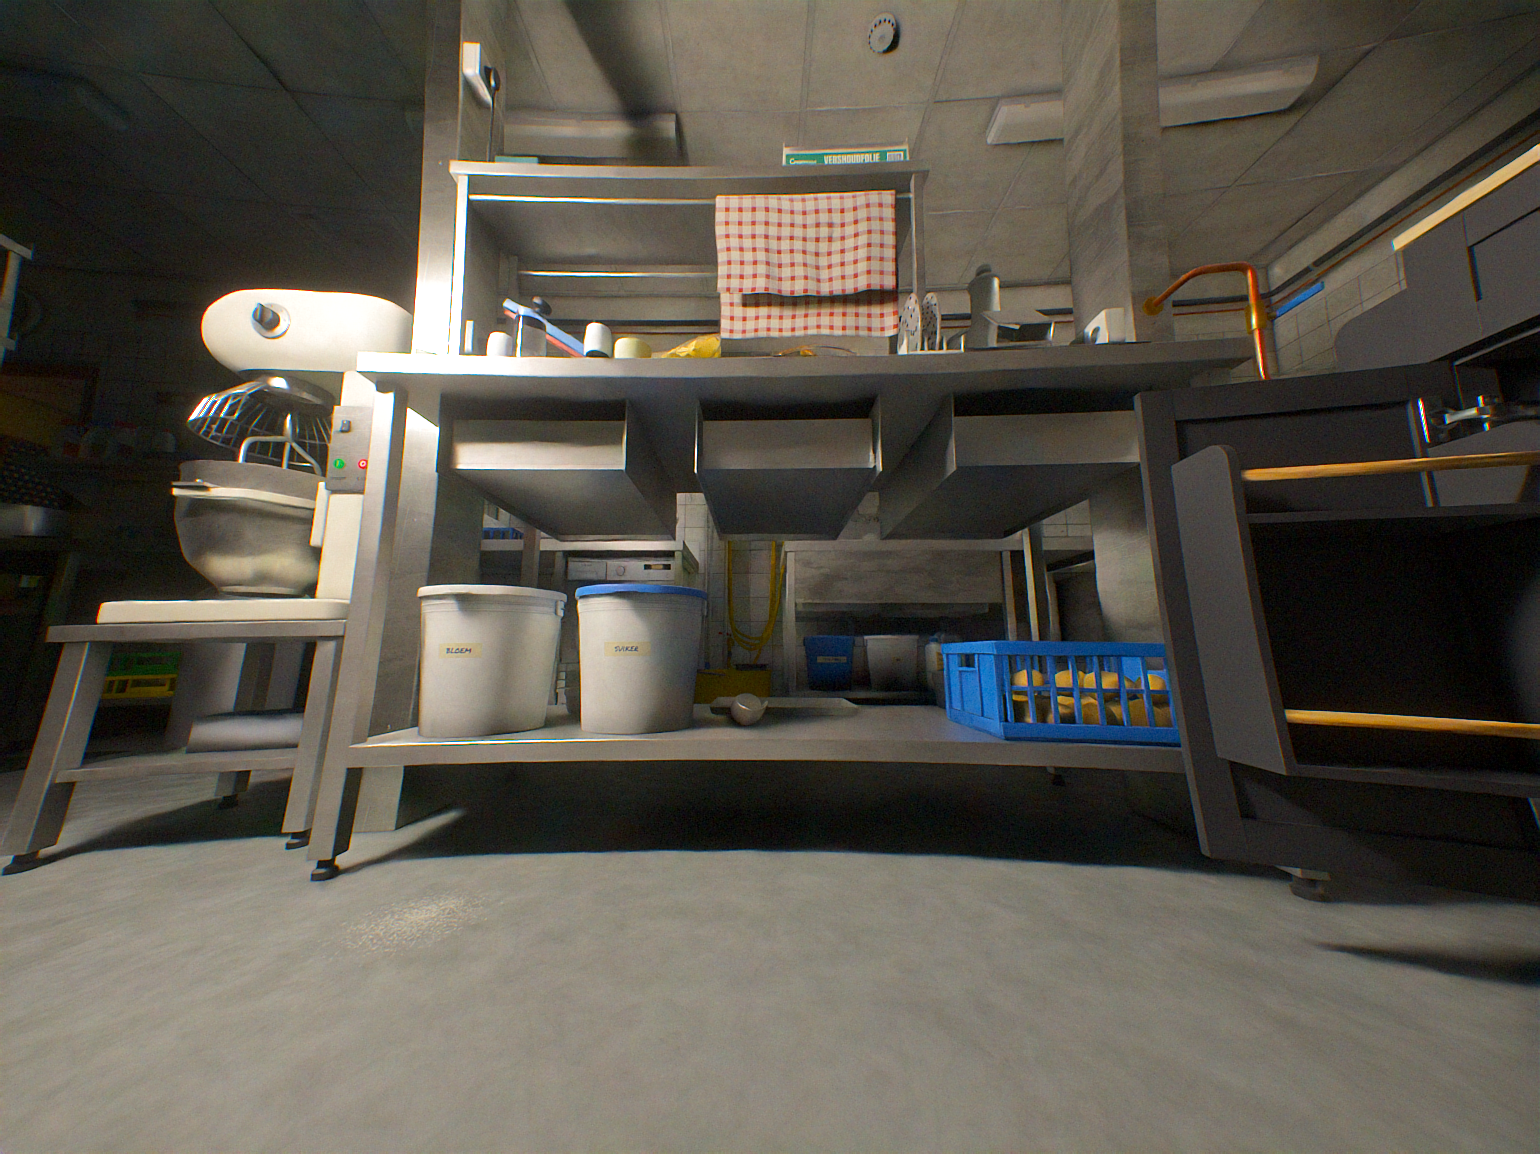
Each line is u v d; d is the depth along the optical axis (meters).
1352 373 0.849
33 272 3.946
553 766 1.812
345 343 1.369
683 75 2.486
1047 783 1.614
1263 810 0.777
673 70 2.464
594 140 2.663
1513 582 0.744
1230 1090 0.523
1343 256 3.377
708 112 2.630
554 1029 0.561
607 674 1.050
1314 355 3.477
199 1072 0.556
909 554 2.816
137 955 0.778
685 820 1.205
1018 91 2.589
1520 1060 0.622
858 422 1.161
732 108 2.615
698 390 1.118
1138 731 0.988
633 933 0.732
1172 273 3.781
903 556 2.815
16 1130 0.527
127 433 3.571
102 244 3.710
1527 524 0.732
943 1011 0.587
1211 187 3.160
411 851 1.069
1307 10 2.426
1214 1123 0.487
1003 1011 0.593
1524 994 0.741
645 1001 0.597
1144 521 1.306
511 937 0.735
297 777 1.143
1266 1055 0.571
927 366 1.058
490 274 1.610
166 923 0.859
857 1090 0.486
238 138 2.916
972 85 2.551
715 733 1.042
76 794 1.774
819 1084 0.491
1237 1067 0.551
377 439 1.086
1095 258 1.513
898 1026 0.562
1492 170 2.858
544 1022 0.572
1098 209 1.512
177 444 3.738
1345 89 2.741
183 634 1.186
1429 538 0.809
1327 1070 0.564
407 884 0.919
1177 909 0.854
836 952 0.686
